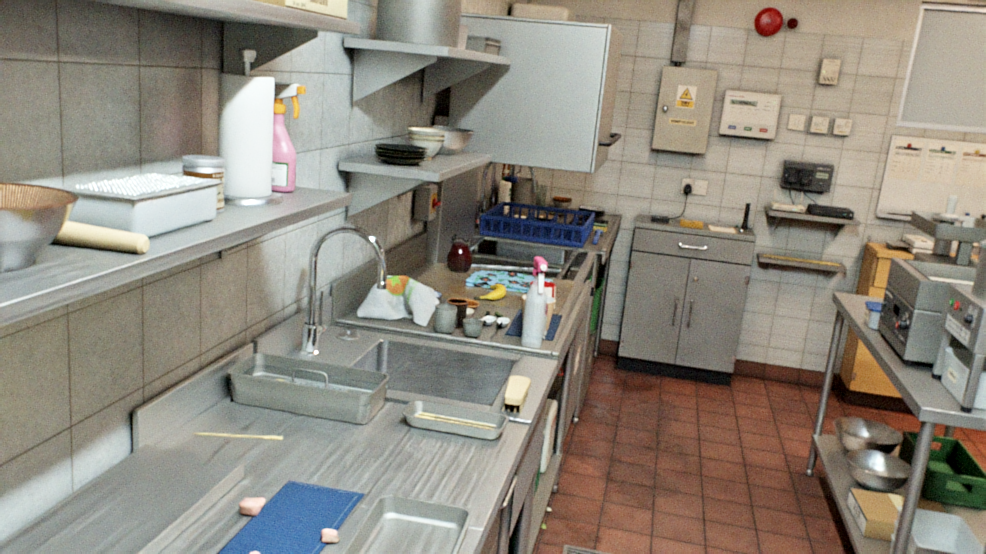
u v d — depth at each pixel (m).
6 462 1.302
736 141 4.834
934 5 4.527
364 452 1.706
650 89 4.868
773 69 4.710
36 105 1.261
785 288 4.957
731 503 3.516
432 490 1.580
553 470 3.279
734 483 3.698
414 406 1.908
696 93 4.713
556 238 4.085
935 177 4.651
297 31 1.703
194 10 1.298
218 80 1.587
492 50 2.968
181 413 1.738
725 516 3.404
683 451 3.973
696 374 4.939
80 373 1.442
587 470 3.687
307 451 1.688
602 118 3.232
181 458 1.547
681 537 3.213
